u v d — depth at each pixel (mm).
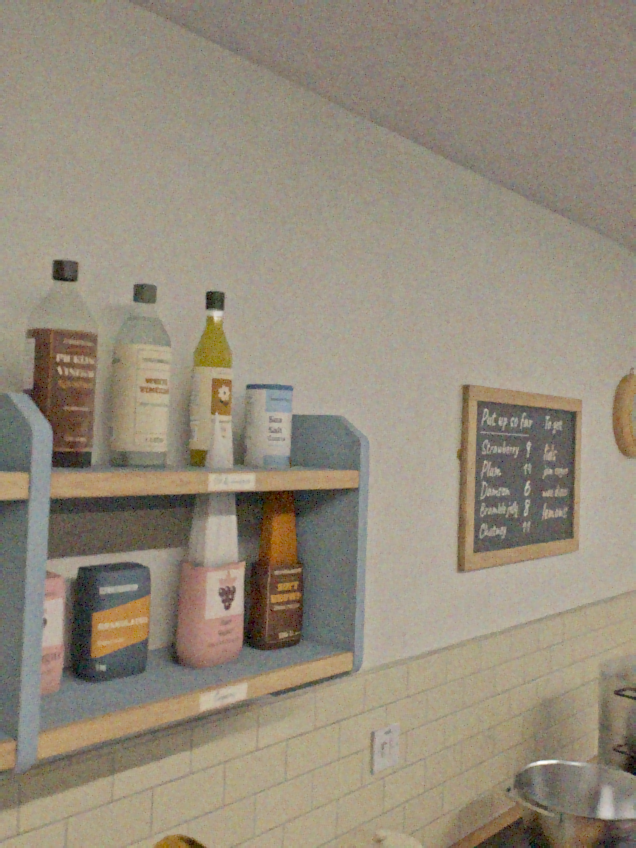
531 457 2219
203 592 1209
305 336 1576
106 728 988
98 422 1237
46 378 1024
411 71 1488
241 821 1438
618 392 2657
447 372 1939
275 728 1501
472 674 2001
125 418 1146
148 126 1306
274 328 1514
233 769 1425
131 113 1282
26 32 1153
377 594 1739
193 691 1099
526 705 2202
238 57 1449
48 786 1165
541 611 2285
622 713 2072
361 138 1703
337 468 1375
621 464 2701
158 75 1321
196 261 1378
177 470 1115
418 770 1833
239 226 1450
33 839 1148
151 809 1296
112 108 1257
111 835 1242
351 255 1678
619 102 1591
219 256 1416
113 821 1244
